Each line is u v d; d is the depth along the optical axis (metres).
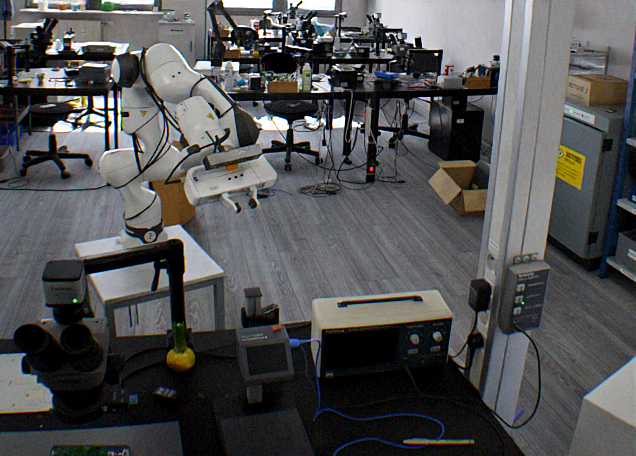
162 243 1.257
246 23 7.900
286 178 4.311
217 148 1.222
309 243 3.298
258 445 0.965
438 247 3.331
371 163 4.238
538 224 1.151
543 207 1.149
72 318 0.826
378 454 0.977
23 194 3.534
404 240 3.406
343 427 1.049
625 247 2.858
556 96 1.125
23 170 3.823
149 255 1.208
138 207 1.649
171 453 0.926
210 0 7.707
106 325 0.868
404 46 4.842
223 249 3.139
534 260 1.157
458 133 4.798
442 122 4.915
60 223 3.209
